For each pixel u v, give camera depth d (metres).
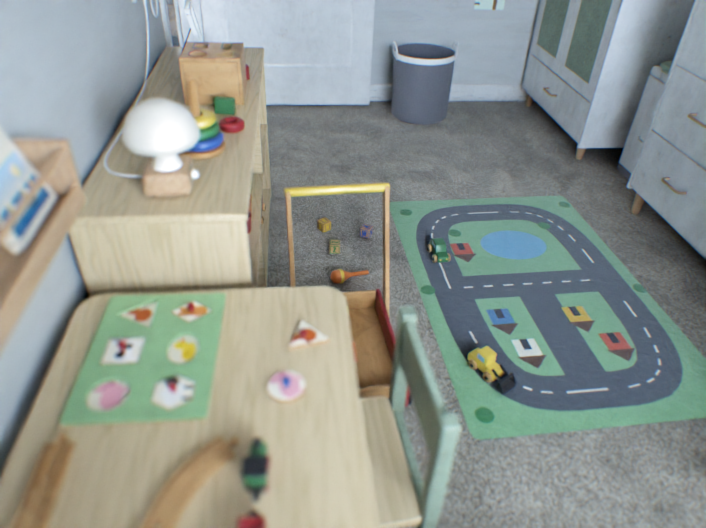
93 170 1.213
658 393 1.563
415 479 1.048
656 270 2.051
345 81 3.156
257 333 1.023
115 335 0.991
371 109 3.227
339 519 0.744
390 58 3.216
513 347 1.688
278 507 0.754
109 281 1.153
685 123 1.991
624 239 2.211
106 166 1.216
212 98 1.530
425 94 2.958
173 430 0.847
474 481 1.328
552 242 2.162
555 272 2.005
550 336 1.734
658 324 1.798
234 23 2.922
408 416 1.474
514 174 2.630
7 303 0.679
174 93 1.603
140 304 1.060
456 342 1.697
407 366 1.024
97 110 1.313
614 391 1.563
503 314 1.809
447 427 0.822
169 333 1.000
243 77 1.559
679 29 2.406
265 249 1.976
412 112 3.029
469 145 2.875
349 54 3.078
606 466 1.375
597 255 2.102
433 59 2.851
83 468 0.790
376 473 1.035
